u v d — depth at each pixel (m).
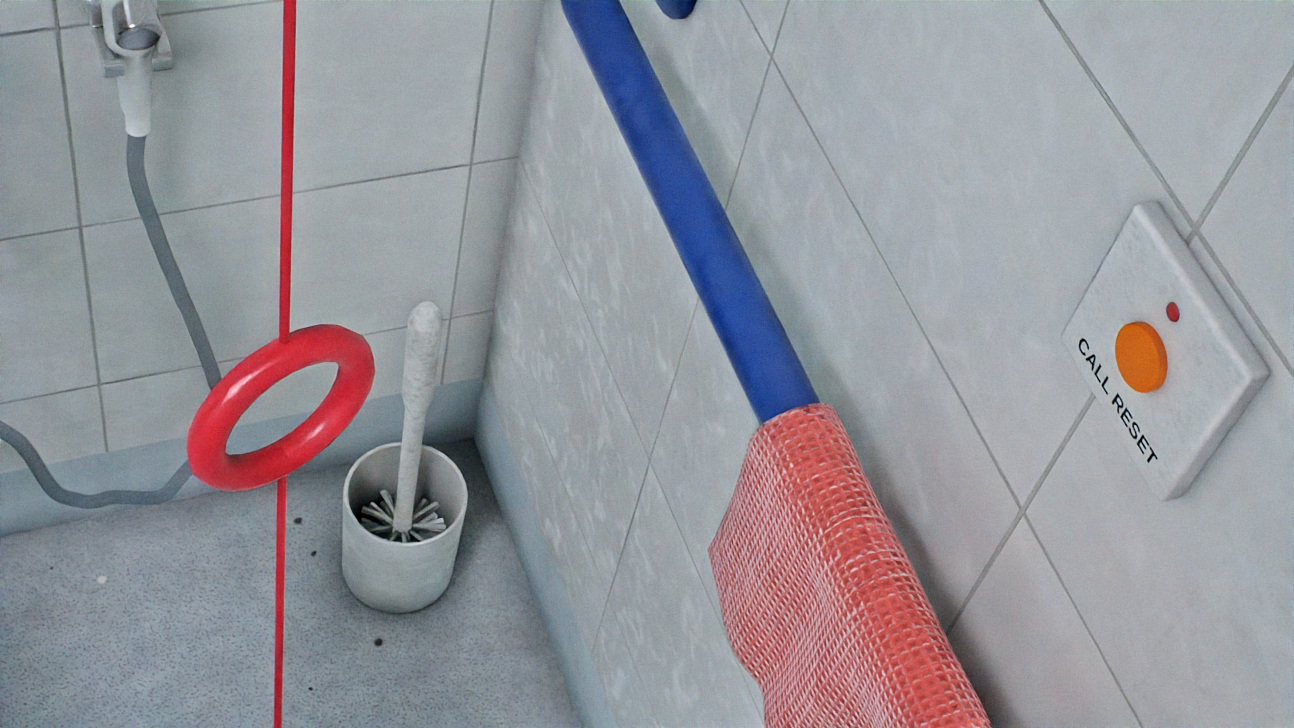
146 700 1.569
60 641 1.588
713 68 1.080
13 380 1.472
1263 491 0.683
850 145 0.938
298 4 1.260
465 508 1.590
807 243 1.007
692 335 1.193
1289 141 0.634
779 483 0.886
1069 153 0.758
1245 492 0.693
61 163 1.300
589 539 1.492
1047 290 0.793
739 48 1.041
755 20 1.014
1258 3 0.636
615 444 1.383
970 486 0.889
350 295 1.540
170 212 1.381
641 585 1.389
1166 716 0.771
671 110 1.006
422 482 1.660
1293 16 0.621
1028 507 0.842
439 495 1.661
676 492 1.278
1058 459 0.811
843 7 0.917
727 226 0.960
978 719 0.802
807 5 0.953
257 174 1.381
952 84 0.834
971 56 0.814
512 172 1.487
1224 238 0.676
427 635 1.650
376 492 1.664
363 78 1.340
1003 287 0.826
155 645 1.601
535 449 1.590
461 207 1.499
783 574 0.902
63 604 1.610
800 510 0.872
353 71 1.331
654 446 1.303
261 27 1.265
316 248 1.475
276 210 1.421
